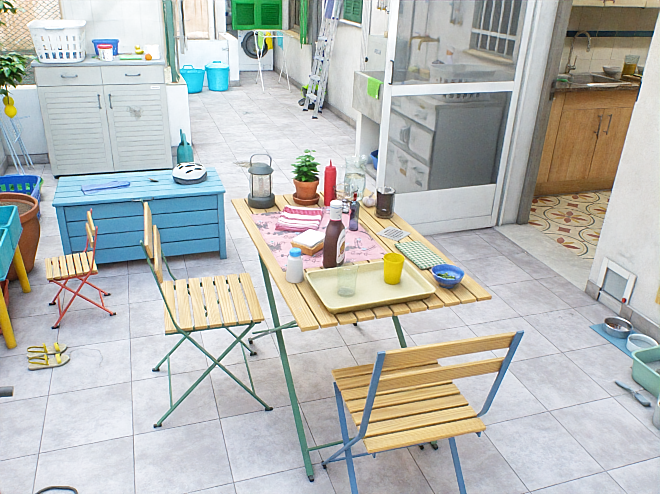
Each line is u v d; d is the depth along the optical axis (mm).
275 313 2324
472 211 4049
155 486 2025
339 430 2299
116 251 3365
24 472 2061
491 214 4117
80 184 3396
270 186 2448
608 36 4945
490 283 3426
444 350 1484
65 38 4759
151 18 4982
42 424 2276
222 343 2799
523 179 4114
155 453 2160
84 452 2153
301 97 8100
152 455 2151
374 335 2902
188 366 2632
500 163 3949
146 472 2079
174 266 3490
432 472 2121
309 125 6689
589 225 4273
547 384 2599
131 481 2041
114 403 2396
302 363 2678
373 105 4657
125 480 2044
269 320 2993
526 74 3720
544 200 4716
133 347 2747
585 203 4684
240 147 5797
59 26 4250
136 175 3570
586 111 4487
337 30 6871
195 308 2243
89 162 4796
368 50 5569
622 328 3015
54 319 2938
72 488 1994
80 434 2234
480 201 4036
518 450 2233
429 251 2121
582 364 2741
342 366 2668
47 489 1992
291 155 5609
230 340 2823
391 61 3340
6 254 2640
